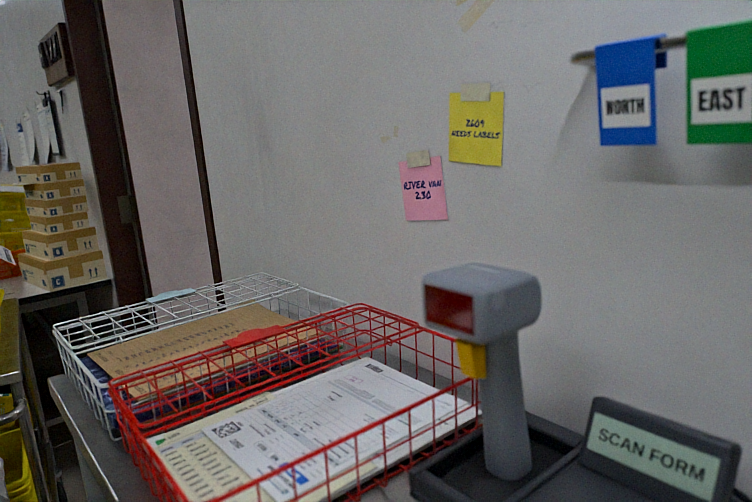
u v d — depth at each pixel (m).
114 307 2.157
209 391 0.662
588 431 0.457
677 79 0.426
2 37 2.990
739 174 0.407
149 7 1.927
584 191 0.506
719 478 0.383
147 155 1.986
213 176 1.156
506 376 0.442
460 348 0.427
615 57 0.410
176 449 0.558
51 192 1.932
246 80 0.962
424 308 0.430
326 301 0.901
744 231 0.411
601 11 0.461
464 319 0.396
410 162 0.676
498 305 0.392
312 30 0.782
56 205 1.953
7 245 2.401
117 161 1.969
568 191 0.518
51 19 2.013
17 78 2.874
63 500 1.850
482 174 0.595
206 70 1.079
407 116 0.667
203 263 2.176
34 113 2.686
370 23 0.685
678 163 0.438
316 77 0.797
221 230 1.180
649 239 0.468
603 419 0.450
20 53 2.656
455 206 0.635
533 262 0.566
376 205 0.748
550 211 0.538
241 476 0.506
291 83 0.852
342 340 0.627
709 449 0.391
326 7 0.747
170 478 0.407
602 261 0.506
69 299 2.067
